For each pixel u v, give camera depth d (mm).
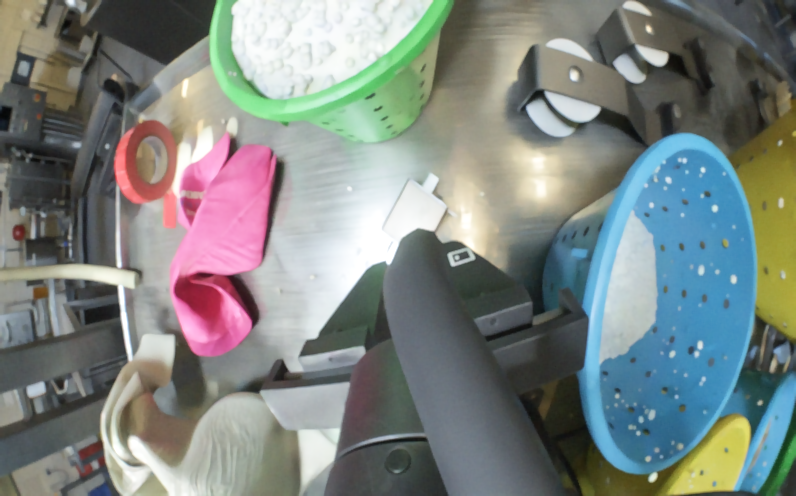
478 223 275
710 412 92
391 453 61
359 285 176
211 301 320
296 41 150
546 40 253
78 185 1236
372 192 295
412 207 258
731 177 86
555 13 248
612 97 192
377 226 295
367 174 296
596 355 111
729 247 106
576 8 242
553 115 237
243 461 232
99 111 1100
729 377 88
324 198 306
